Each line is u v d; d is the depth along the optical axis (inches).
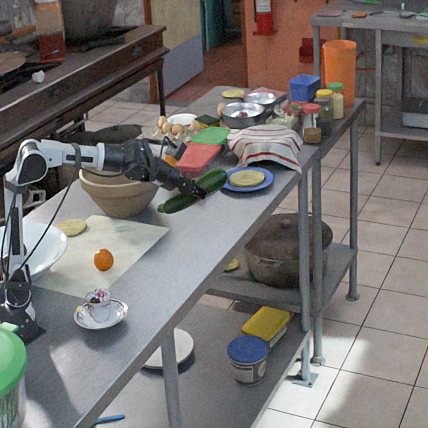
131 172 71.73
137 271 83.97
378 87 194.22
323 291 130.25
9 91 158.12
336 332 136.86
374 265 156.60
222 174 78.28
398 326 136.94
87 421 63.60
